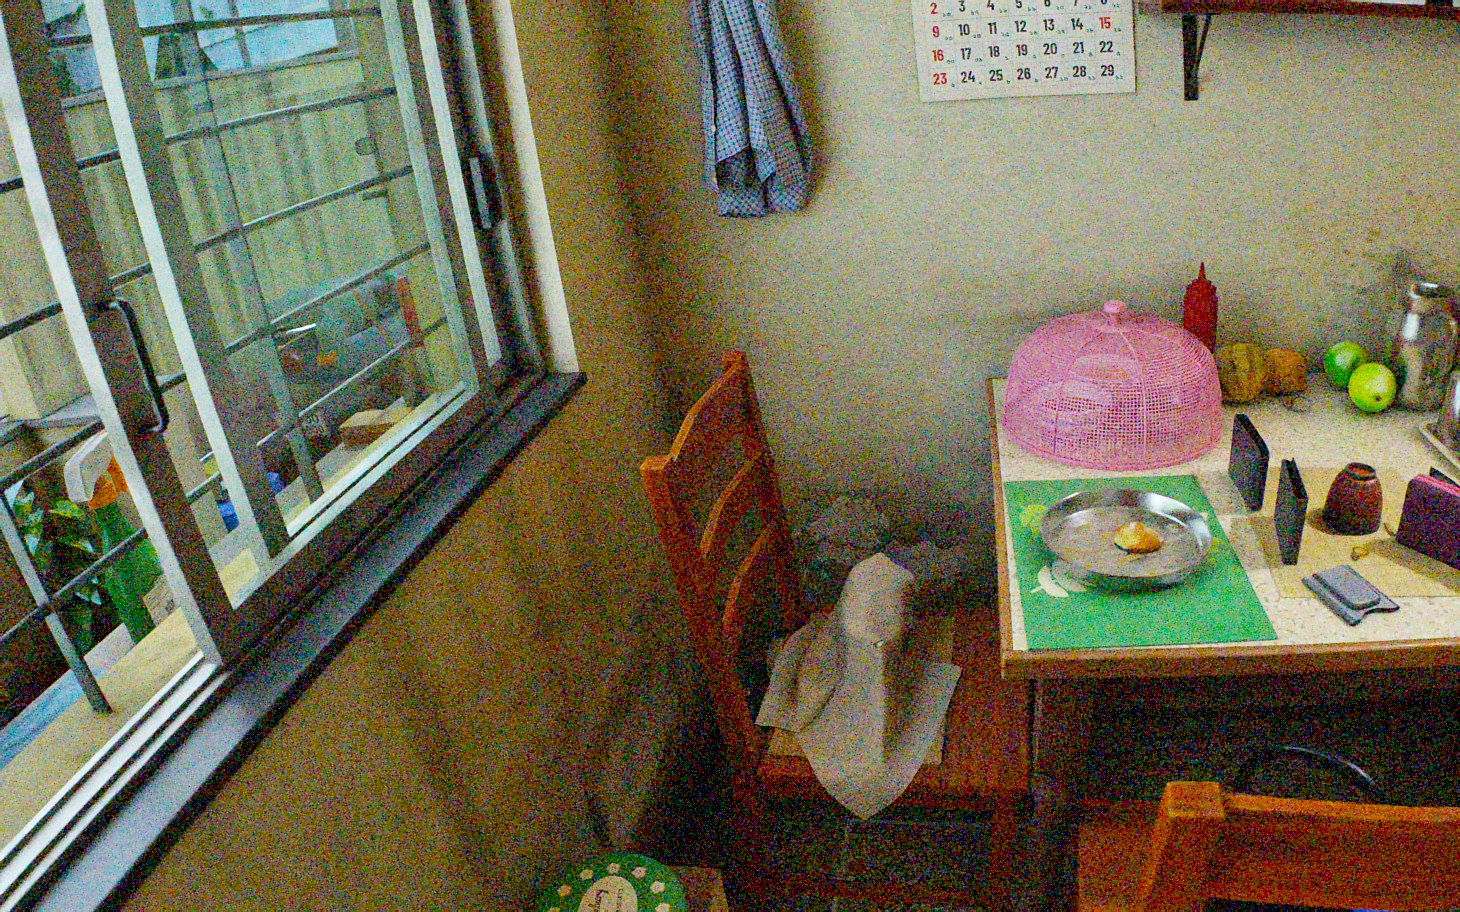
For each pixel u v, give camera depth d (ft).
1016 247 4.724
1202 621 2.834
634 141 4.926
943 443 5.334
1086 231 4.594
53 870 1.683
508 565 3.632
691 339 5.397
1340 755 2.273
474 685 3.333
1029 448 4.132
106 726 2.292
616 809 4.635
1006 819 3.749
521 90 3.782
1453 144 3.854
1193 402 4.073
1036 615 3.024
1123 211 4.498
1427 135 3.878
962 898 4.096
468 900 3.174
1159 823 1.718
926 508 5.551
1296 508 2.925
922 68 4.400
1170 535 3.318
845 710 4.103
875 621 4.256
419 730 2.962
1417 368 3.852
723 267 5.152
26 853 1.708
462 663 3.259
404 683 2.895
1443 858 1.496
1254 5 3.421
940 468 5.411
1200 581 3.032
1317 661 2.614
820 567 5.913
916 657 4.497
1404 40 3.707
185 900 1.891
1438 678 2.741
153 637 2.719
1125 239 4.560
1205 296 4.244
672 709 5.575
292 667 2.385
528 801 3.697
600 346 4.608
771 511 4.714
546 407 3.960
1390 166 4.007
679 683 5.723
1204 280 4.266
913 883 4.899
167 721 2.135
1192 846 1.654
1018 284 4.812
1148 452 3.802
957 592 5.771
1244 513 3.387
